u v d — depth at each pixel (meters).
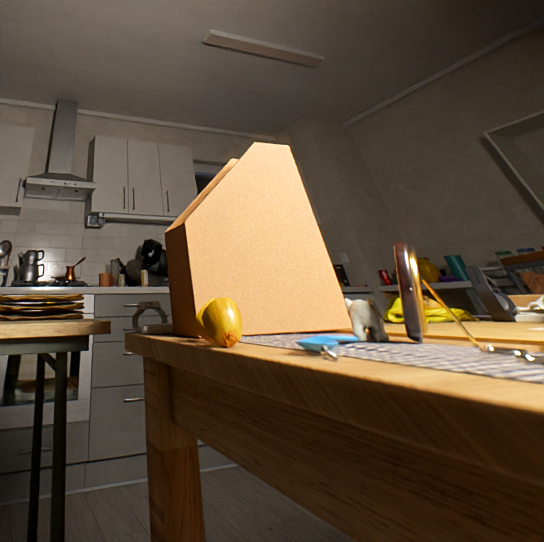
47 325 0.723
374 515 0.220
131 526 1.436
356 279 2.987
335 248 3.234
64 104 3.462
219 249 0.510
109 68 3.045
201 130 4.026
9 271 2.594
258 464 0.315
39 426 0.963
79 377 1.924
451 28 2.668
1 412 1.744
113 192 2.924
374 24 2.616
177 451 0.452
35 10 2.439
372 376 0.196
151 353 0.463
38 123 3.445
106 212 2.809
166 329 0.519
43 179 2.652
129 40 2.729
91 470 1.760
